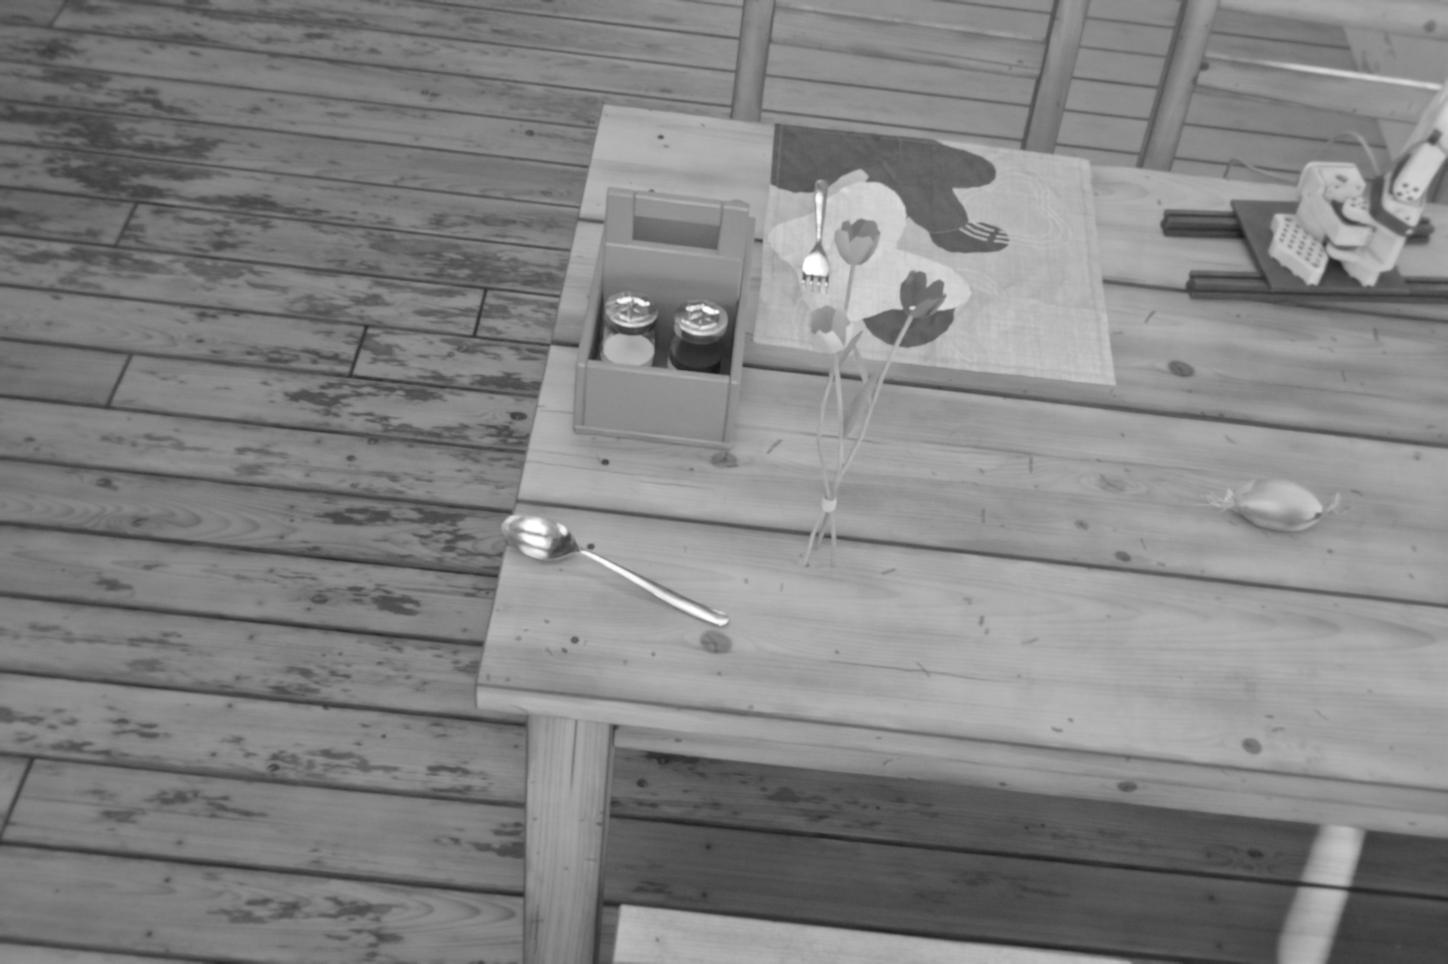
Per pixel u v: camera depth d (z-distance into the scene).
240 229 2.754
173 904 1.913
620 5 3.355
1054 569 1.358
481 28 3.247
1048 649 1.299
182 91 3.006
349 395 2.512
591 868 1.438
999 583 1.341
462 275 2.729
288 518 2.331
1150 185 1.750
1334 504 1.396
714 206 1.374
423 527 2.345
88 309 2.585
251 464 2.395
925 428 1.460
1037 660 1.290
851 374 1.499
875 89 3.235
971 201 1.697
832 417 1.458
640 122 1.737
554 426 1.416
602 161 1.684
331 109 3.013
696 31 3.316
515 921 1.941
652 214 1.382
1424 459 1.497
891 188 1.698
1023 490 1.419
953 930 1.989
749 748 1.343
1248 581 1.372
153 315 2.590
